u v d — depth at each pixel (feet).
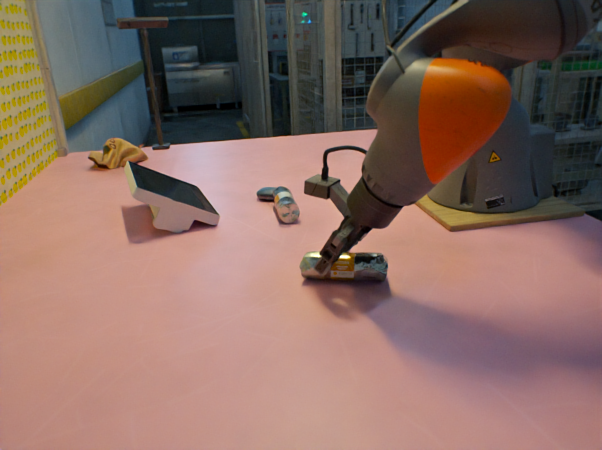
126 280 2.743
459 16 1.959
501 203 3.344
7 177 4.297
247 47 17.027
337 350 2.066
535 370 1.898
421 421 1.675
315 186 2.433
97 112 10.923
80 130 9.196
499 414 1.691
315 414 1.725
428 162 1.991
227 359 2.038
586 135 9.330
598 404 1.717
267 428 1.673
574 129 9.890
